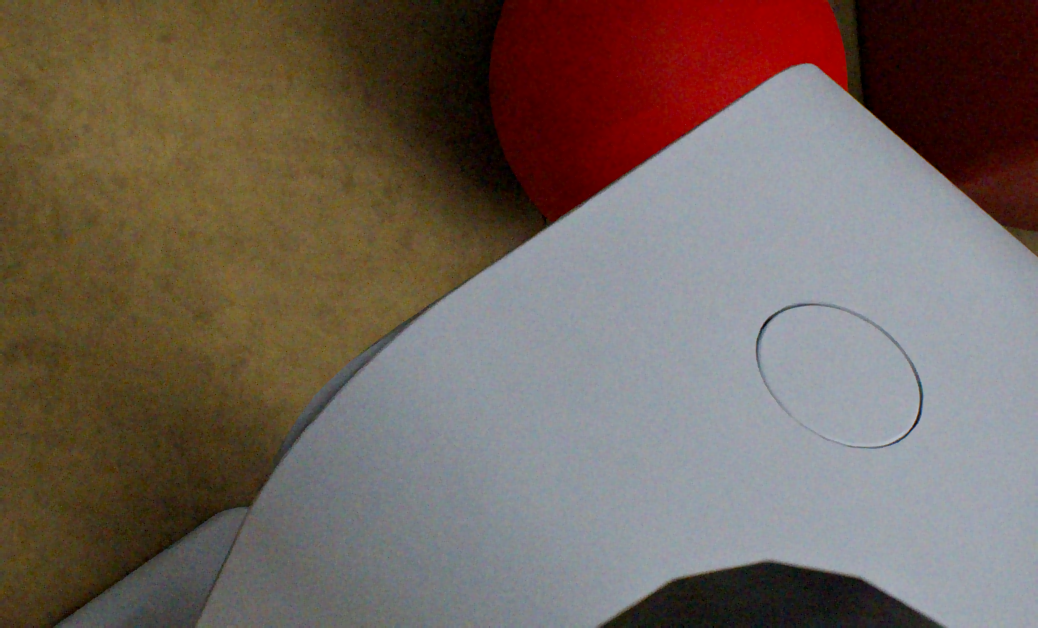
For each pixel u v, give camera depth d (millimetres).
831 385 226
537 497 209
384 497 211
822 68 370
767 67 361
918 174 250
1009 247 248
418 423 211
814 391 225
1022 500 225
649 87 355
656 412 217
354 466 212
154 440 341
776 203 239
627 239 229
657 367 220
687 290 227
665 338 223
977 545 220
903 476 222
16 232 333
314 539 215
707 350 223
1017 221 466
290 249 362
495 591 208
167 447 342
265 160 362
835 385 226
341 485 212
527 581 208
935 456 225
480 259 386
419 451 211
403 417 212
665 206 233
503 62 368
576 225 228
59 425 332
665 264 228
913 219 244
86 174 342
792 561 211
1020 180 435
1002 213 459
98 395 336
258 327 356
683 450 215
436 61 388
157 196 349
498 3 399
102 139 345
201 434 346
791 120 247
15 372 329
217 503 346
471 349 214
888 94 447
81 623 323
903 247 241
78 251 339
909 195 246
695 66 356
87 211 341
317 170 368
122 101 348
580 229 227
